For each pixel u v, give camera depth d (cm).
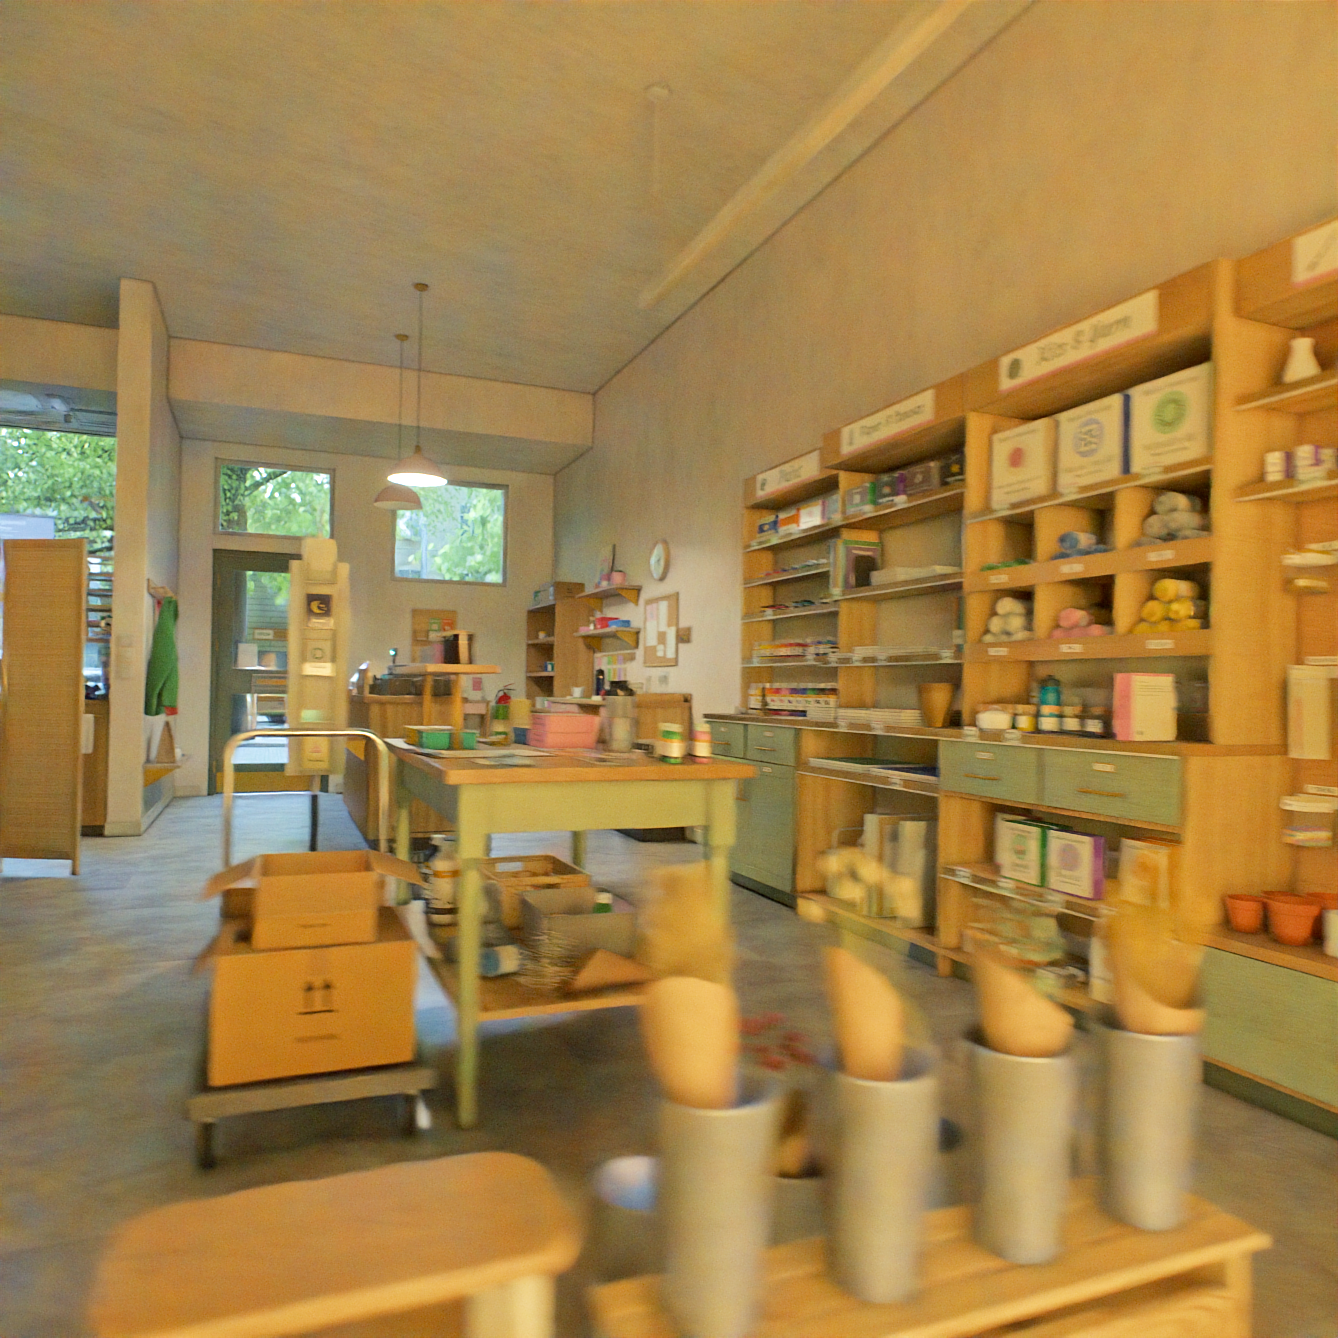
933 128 415.4
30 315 687.5
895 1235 103.4
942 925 338.2
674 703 634.9
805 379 511.4
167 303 661.8
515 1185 97.7
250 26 381.6
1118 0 324.8
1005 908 119.2
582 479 876.2
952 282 401.6
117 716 616.9
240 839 612.1
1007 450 334.9
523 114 437.3
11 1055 254.1
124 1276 81.7
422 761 240.8
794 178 488.1
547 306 656.7
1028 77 363.2
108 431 815.9
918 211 424.0
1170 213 304.1
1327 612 255.6
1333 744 253.5
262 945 201.3
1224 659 253.1
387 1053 208.5
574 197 510.4
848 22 374.0
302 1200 94.2
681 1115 95.9
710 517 618.6
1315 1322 153.4
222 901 257.4
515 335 711.6
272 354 750.7
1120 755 266.1
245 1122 217.4
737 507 583.0
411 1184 97.6
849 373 472.3
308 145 465.2
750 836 468.0
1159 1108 117.9
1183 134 300.3
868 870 111.2
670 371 686.3
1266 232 274.4
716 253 573.1
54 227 553.4
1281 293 243.6
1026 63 364.3
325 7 370.2
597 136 453.8
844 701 438.4
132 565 620.7
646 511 724.7
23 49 397.7
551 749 279.9
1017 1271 109.8
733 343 592.7
